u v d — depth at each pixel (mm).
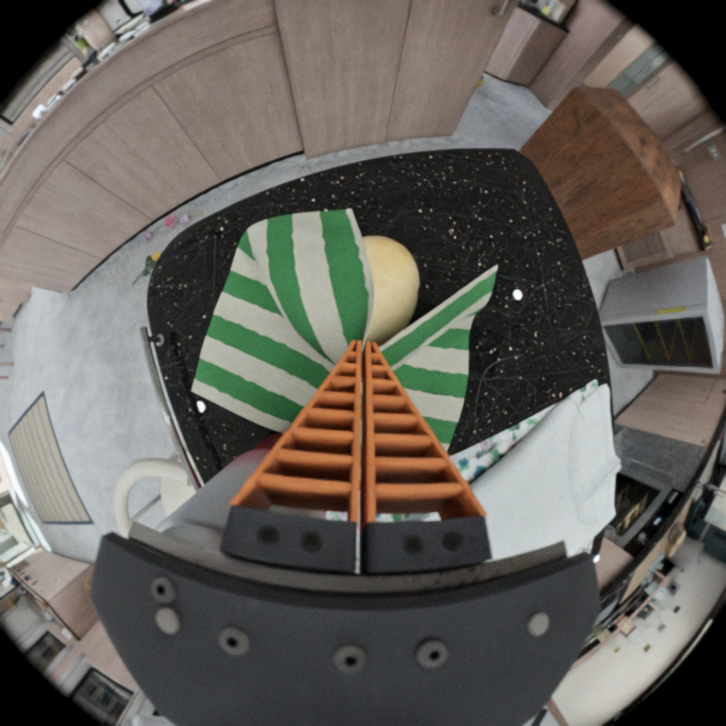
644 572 333
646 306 805
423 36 427
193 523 65
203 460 195
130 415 1170
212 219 188
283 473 72
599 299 1227
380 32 410
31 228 449
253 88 593
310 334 143
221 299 190
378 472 69
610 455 202
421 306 196
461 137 1167
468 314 142
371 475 62
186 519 65
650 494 564
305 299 138
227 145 860
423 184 192
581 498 193
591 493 198
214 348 191
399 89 750
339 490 59
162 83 364
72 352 1139
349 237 141
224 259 190
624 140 326
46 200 420
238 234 190
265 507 67
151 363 167
